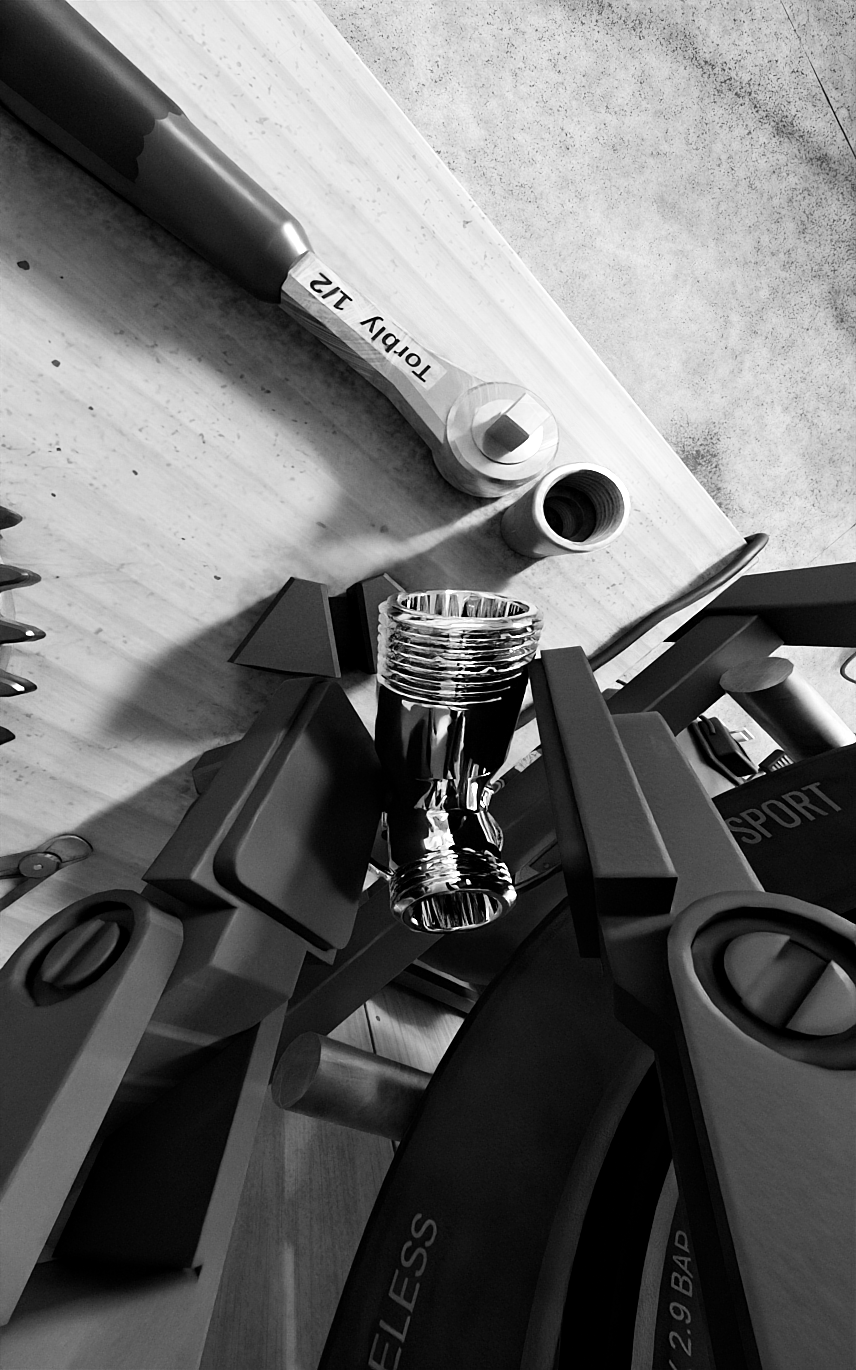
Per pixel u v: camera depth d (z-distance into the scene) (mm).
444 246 169
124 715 175
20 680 103
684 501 218
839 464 1312
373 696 199
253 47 144
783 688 214
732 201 1070
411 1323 144
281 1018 51
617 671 229
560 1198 158
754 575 266
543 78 918
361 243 162
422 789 66
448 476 180
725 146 1039
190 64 141
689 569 227
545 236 982
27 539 156
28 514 154
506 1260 151
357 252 163
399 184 161
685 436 1168
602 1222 198
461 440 163
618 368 1085
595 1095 175
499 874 60
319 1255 320
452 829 65
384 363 155
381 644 58
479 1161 170
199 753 186
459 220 169
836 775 195
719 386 1163
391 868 66
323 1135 401
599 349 1064
